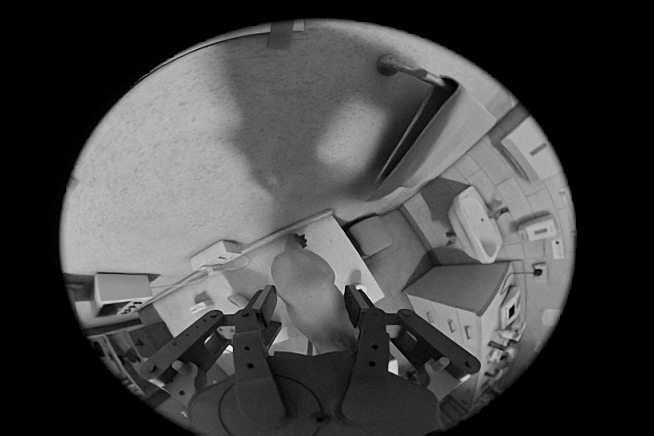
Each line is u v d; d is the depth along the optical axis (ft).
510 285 1.040
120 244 0.306
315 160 0.701
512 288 0.956
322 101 0.318
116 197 0.166
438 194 2.679
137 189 0.234
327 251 1.635
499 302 1.004
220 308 1.433
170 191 0.373
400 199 3.240
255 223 1.121
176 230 0.604
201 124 0.220
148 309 1.284
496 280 1.282
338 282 1.550
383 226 2.886
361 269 1.586
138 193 0.250
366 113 0.428
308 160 0.678
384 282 3.908
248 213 0.920
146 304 1.208
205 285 1.501
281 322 1.423
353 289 0.324
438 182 2.472
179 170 0.325
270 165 0.593
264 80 0.165
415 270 3.985
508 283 1.075
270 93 0.224
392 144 0.761
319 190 1.089
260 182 0.682
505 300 0.943
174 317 1.323
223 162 0.429
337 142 0.606
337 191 1.254
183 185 0.399
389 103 0.365
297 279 0.303
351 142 0.638
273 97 0.244
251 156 0.480
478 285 1.631
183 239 0.724
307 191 1.022
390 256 4.101
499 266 1.453
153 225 0.438
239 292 1.500
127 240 0.340
